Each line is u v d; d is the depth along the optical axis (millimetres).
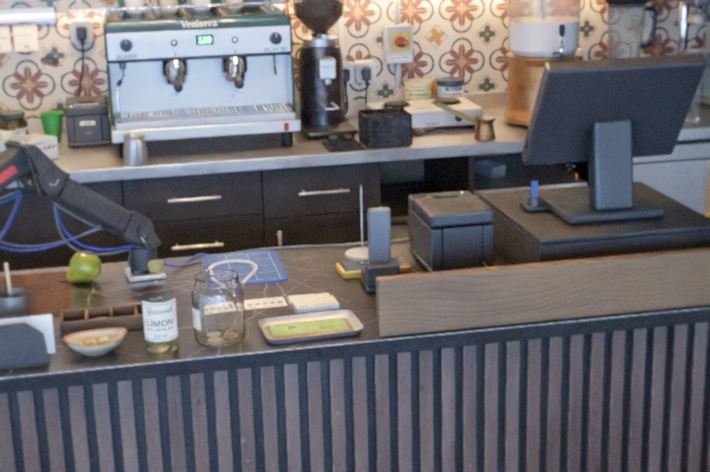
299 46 4514
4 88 4339
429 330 2312
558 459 2564
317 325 2350
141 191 3904
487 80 4699
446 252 2620
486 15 4629
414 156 4040
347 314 2404
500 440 2544
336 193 3998
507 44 4677
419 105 4374
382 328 2291
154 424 2356
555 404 2527
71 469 2365
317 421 2426
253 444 2411
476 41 4648
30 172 2419
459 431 2518
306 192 3976
